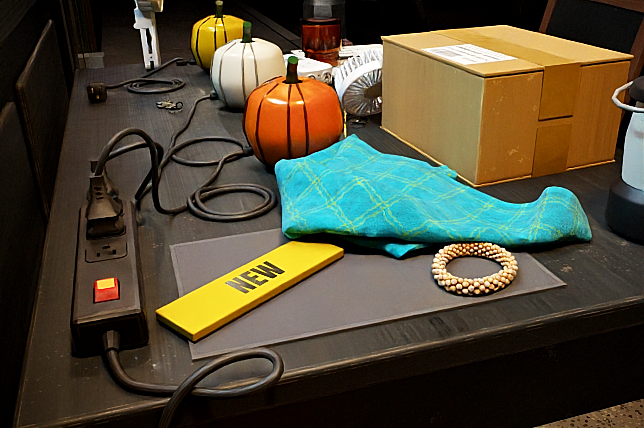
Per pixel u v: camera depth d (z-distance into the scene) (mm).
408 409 551
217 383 443
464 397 566
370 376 471
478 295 531
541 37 861
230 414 447
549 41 835
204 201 721
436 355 482
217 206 708
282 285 538
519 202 700
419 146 848
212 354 468
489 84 692
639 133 586
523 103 717
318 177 632
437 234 579
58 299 544
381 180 684
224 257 599
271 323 501
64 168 825
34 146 822
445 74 758
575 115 751
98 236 570
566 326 511
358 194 594
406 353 473
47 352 479
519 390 583
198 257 600
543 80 714
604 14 1830
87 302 477
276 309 519
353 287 546
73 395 435
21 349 565
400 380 536
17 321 565
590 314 514
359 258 591
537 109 727
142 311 471
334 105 771
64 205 720
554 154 760
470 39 857
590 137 772
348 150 739
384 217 581
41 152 852
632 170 601
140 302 478
